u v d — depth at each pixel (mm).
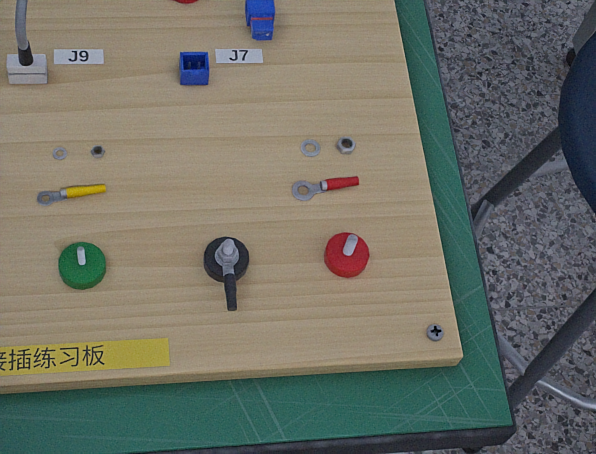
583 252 1573
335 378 586
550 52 1750
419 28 716
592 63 1035
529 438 1420
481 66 1715
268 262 598
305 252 604
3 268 573
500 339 1252
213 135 633
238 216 609
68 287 573
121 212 600
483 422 587
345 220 618
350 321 588
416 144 652
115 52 652
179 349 565
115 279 579
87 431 552
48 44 647
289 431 568
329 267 600
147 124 630
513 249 1558
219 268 583
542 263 1554
